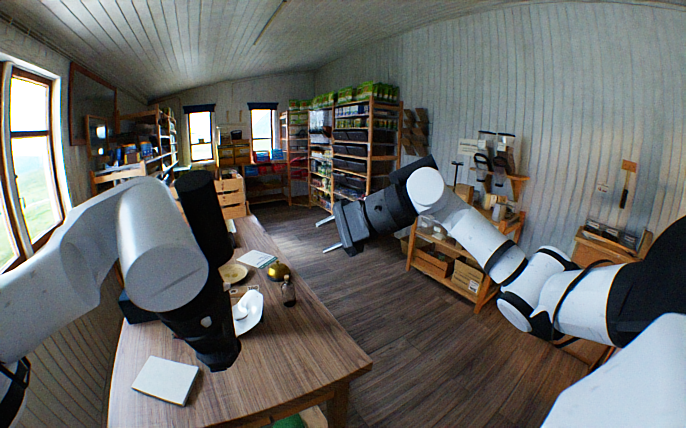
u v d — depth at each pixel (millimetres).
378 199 446
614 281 132
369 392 1170
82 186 1107
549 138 1416
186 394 357
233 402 375
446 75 2106
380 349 1486
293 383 439
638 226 862
